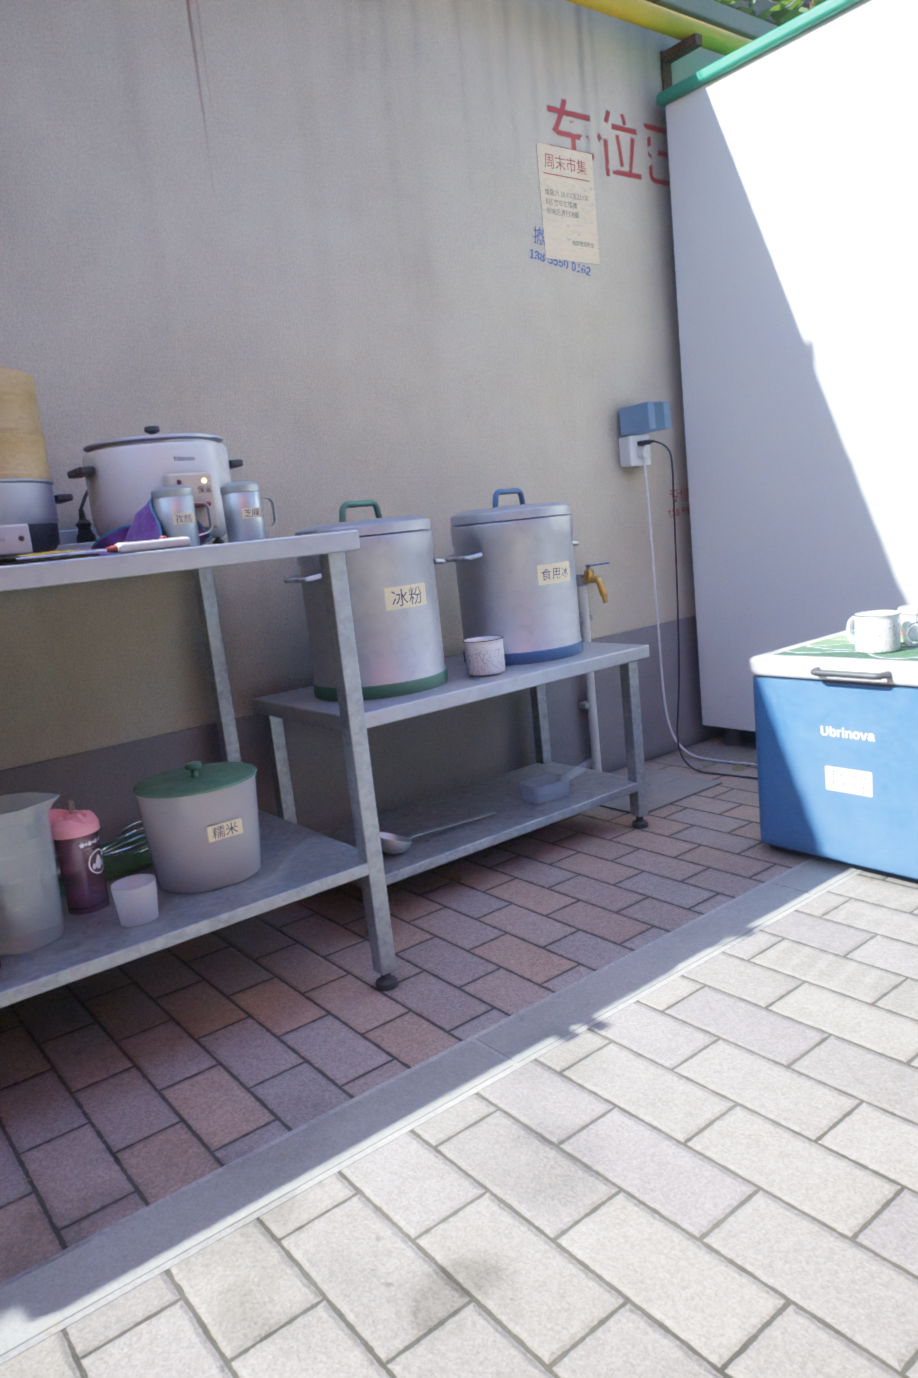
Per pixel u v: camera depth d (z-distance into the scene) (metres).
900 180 2.251
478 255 2.402
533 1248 1.033
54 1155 1.286
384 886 1.627
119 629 1.919
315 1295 1.001
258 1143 1.265
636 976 1.601
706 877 1.994
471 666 2.045
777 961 1.606
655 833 2.293
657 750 2.979
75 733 1.882
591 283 2.652
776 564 2.717
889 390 2.367
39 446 1.492
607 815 2.466
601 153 2.636
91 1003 1.719
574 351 2.632
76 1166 1.258
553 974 1.644
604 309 2.691
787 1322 0.908
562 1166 1.158
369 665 1.887
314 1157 1.221
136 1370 0.932
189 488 1.457
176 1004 1.681
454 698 1.905
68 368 1.820
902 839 1.829
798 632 2.703
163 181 1.903
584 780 2.383
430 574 1.950
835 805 1.931
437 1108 1.299
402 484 2.314
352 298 2.189
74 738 1.881
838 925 1.713
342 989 1.671
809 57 2.364
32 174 1.755
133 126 1.859
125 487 1.573
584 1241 1.035
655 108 2.754
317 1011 1.602
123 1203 1.175
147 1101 1.390
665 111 2.781
